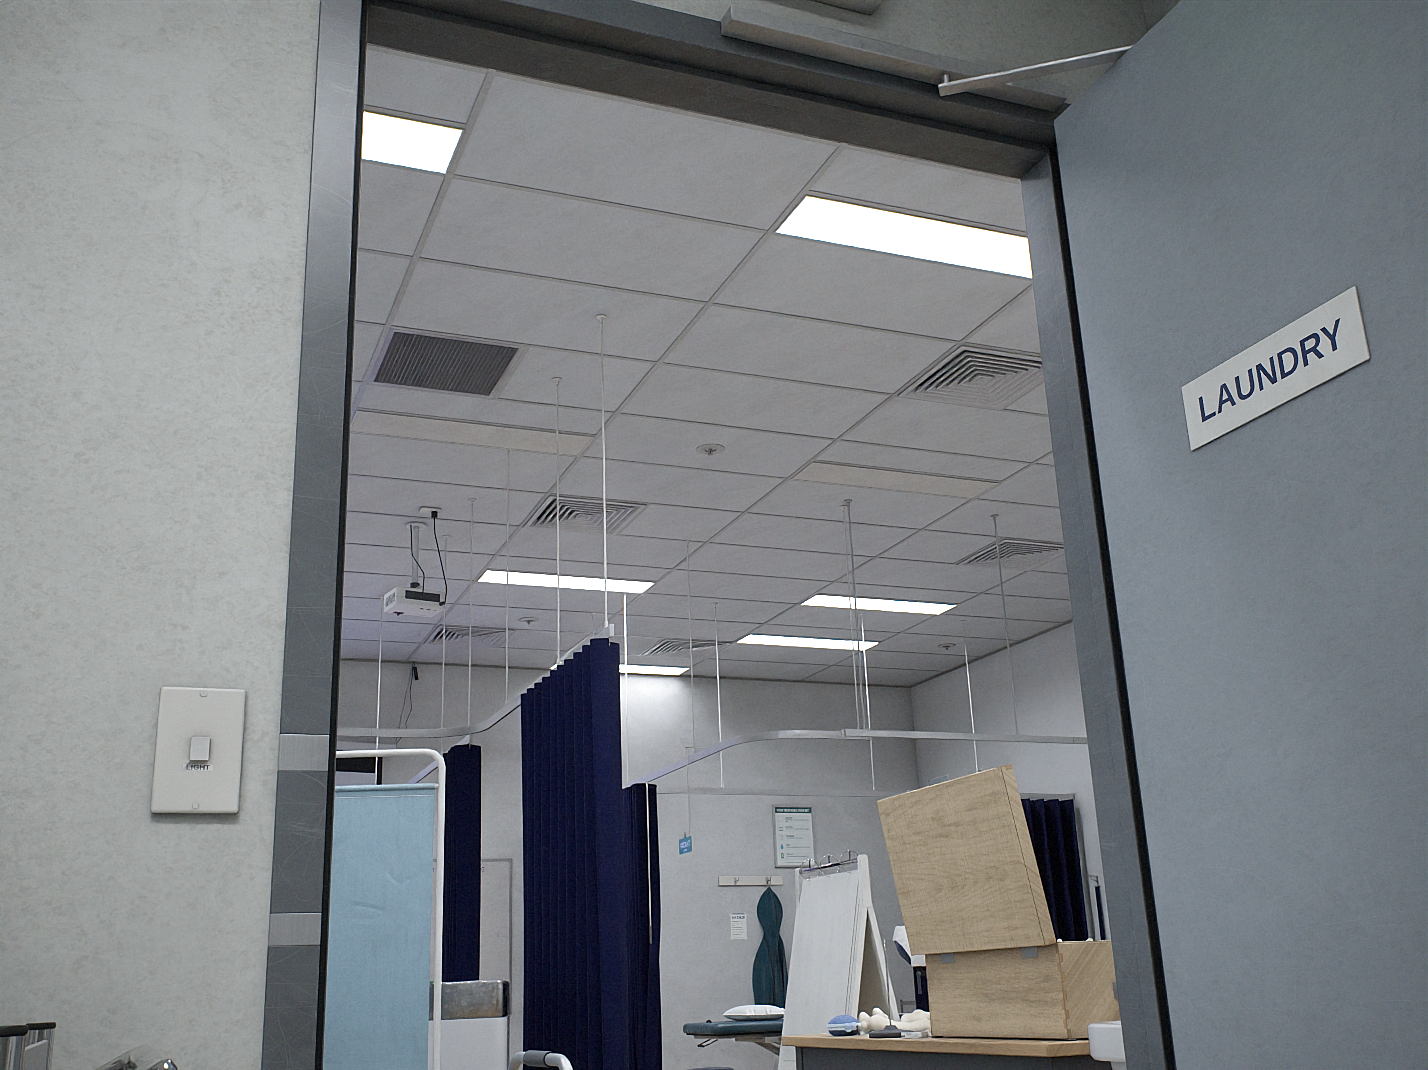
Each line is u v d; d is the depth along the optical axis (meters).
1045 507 8.461
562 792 5.655
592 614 10.372
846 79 1.833
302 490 1.396
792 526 8.632
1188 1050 1.547
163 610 1.318
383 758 11.330
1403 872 1.307
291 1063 1.240
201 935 1.249
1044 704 11.409
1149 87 1.746
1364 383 1.396
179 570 1.335
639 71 1.779
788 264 5.510
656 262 5.454
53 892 1.215
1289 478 1.478
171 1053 1.213
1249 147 1.574
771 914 12.104
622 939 5.159
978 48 1.949
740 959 11.964
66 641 1.278
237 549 1.361
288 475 1.402
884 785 12.981
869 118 1.895
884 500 8.237
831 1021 3.984
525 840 6.137
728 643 11.417
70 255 1.384
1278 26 1.547
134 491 1.340
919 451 7.499
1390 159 1.389
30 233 1.376
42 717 1.252
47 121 1.415
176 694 1.292
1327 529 1.425
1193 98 1.668
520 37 1.709
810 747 12.809
